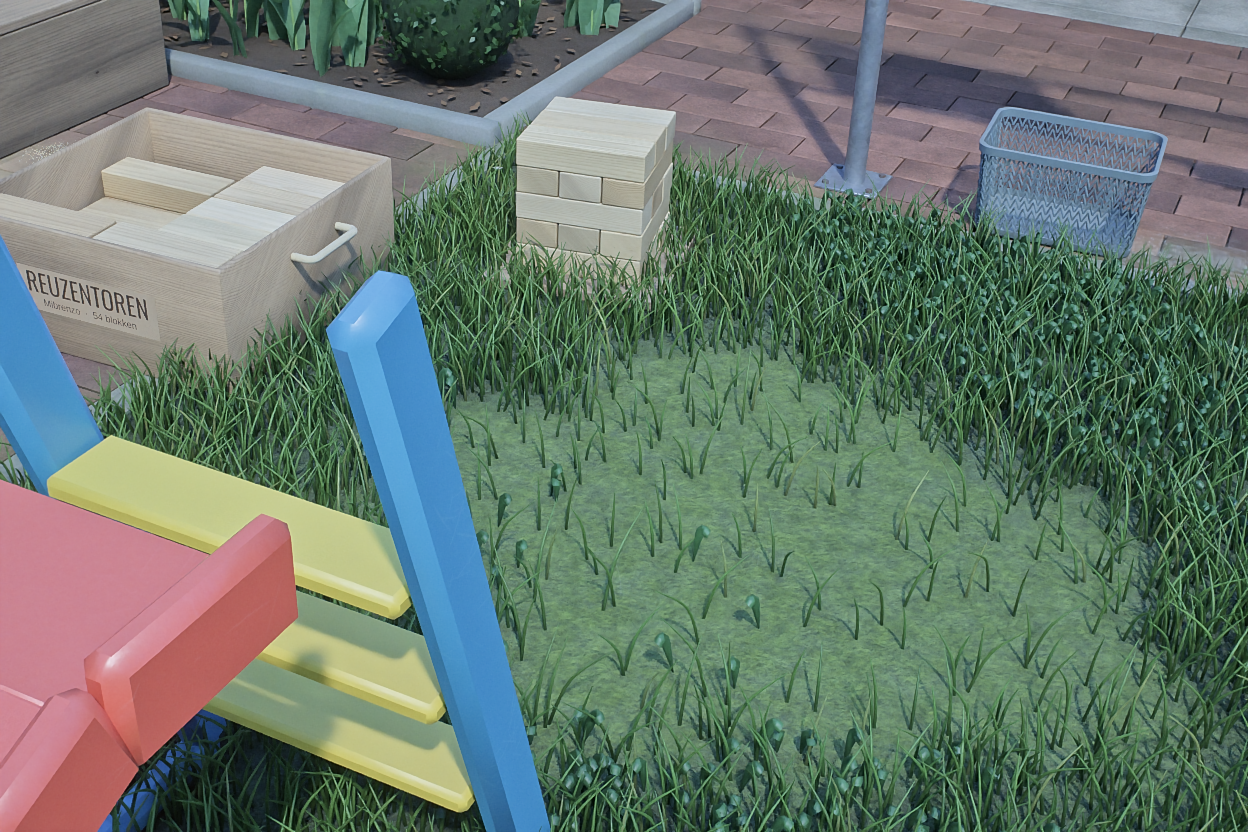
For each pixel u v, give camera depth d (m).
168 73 3.249
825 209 2.640
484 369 2.145
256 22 3.405
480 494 1.954
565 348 2.205
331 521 1.161
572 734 1.601
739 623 1.768
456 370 2.145
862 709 1.653
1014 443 2.043
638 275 2.442
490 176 2.690
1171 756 1.612
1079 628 1.788
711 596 1.756
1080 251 2.678
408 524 1.010
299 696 1.399
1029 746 1.615
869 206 2.815
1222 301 2.439
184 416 2.023
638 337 2.223
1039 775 1.574
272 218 2.311
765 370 2.275
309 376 2.203
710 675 1.689
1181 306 2.517
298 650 1.243
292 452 2.013
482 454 2.048
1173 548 1.921
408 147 2.963
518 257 2.434
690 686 1.673
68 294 2.167
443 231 2.510
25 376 1.150
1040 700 1.652
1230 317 2.393
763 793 1.541
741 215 2.588
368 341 0.890
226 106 3.108
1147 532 1.933
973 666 1.722
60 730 0.745
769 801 1.453
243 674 1.421
